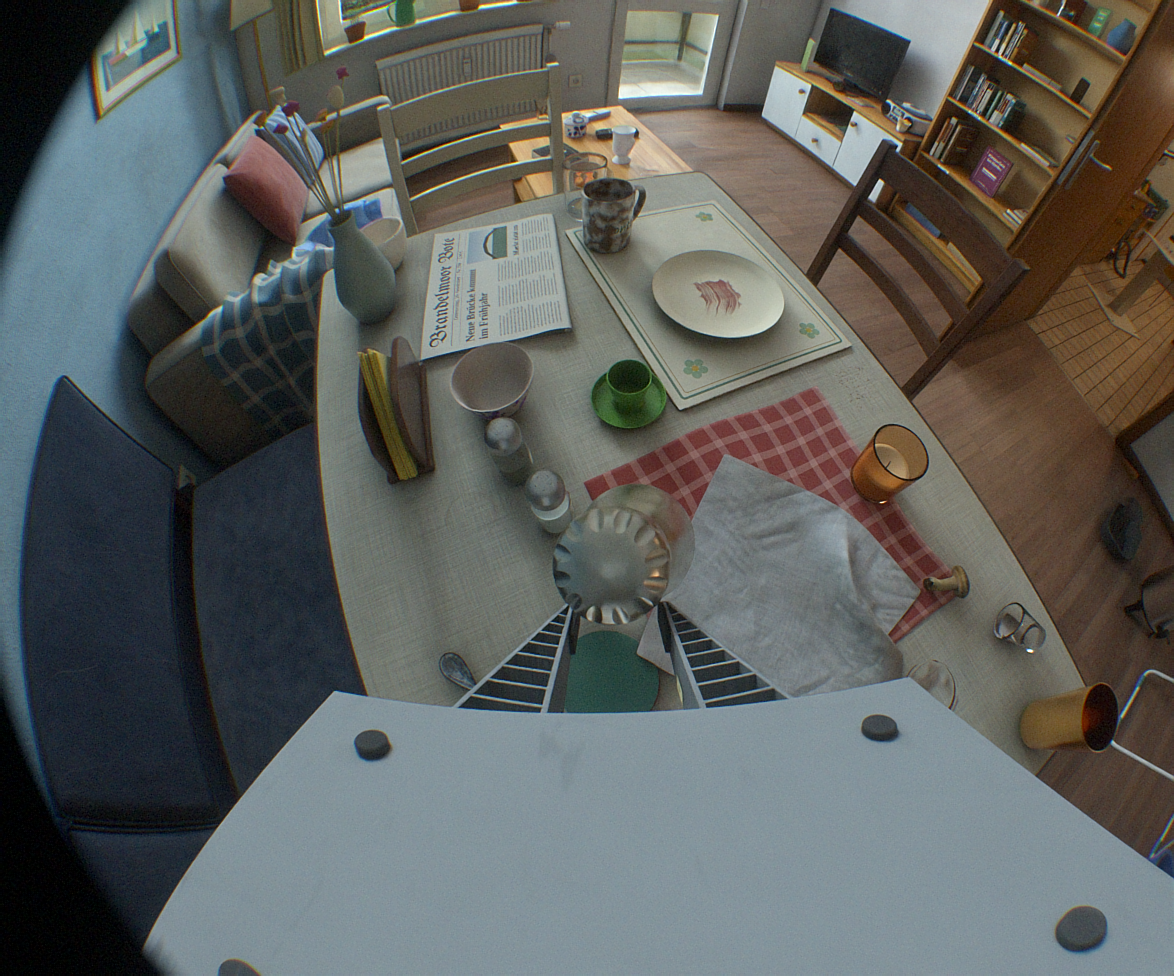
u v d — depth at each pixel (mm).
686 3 1906
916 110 1907
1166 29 441
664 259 673
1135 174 1200
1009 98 1421
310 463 707
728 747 66
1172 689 1292
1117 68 997
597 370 559
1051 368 2024
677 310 612
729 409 568
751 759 63
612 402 536
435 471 458
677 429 541
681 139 2370
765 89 2687
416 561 410
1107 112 781
